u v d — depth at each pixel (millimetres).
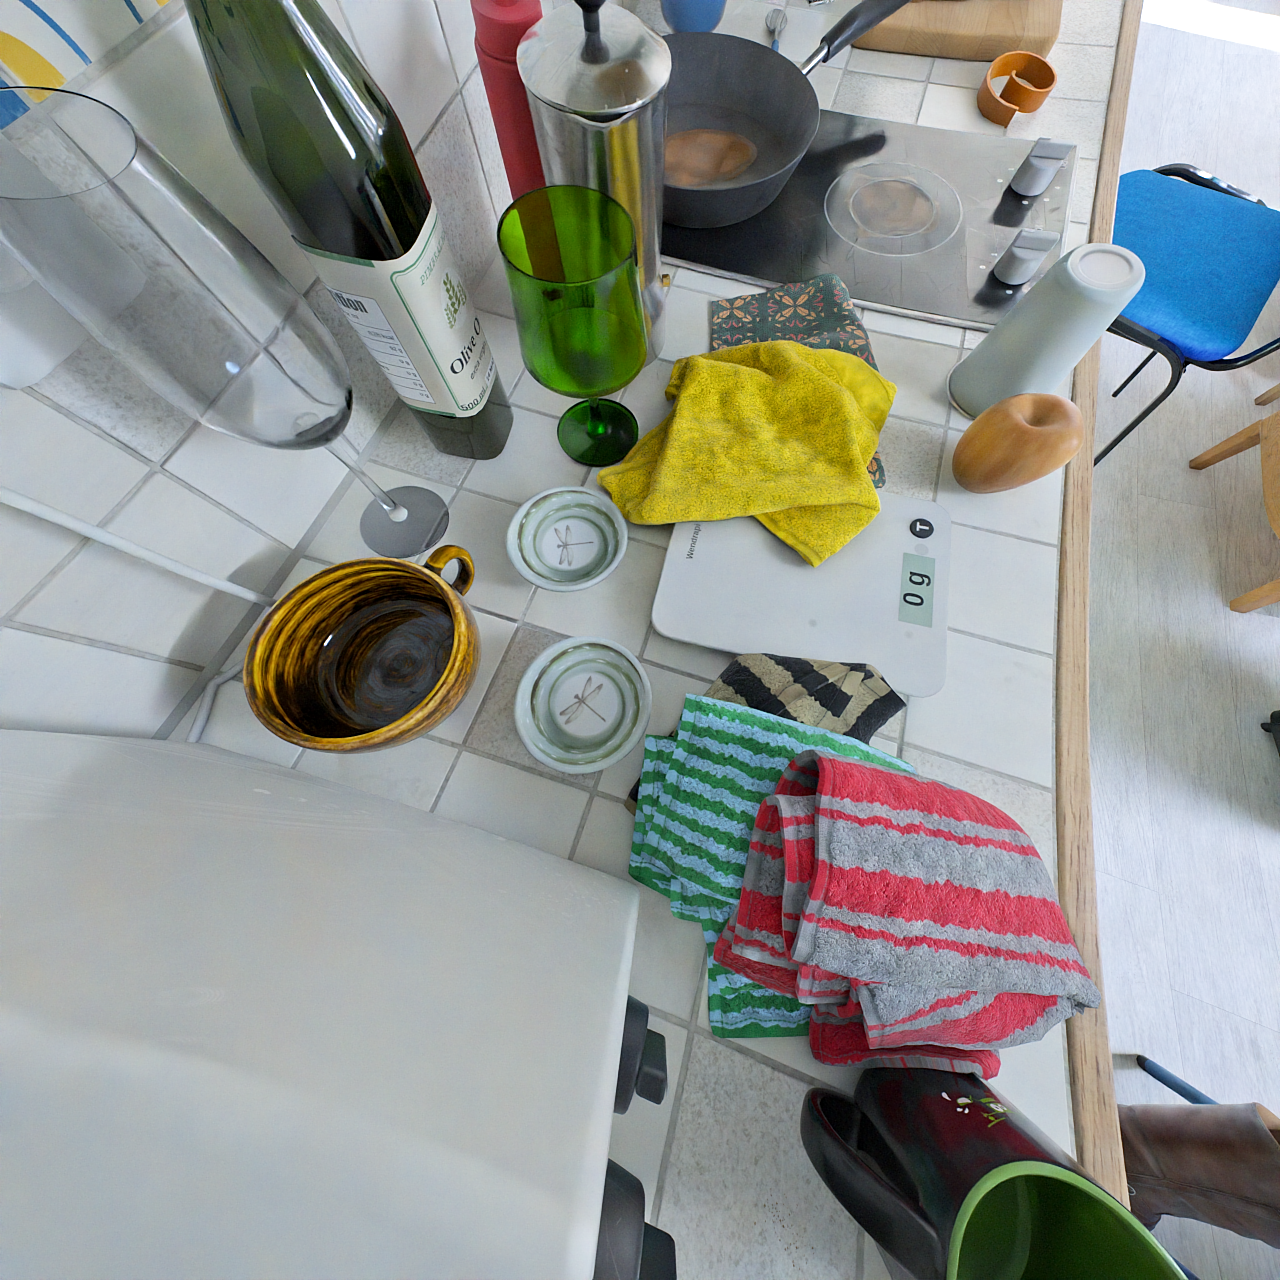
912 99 610
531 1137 80
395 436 426
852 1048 274
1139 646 1333
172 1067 76
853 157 566
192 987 91
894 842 244
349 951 115
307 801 238
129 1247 68
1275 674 1315
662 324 442
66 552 264
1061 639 372
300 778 286
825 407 384
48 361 235
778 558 372
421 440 425
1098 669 1308
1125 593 1388
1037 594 385
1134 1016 1051
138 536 288
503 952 139
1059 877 316
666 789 277
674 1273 116
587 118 362
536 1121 84
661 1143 266
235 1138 71
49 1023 78
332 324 360
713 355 437
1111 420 1604
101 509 271
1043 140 519
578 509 392
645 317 417
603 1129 89
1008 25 619
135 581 293
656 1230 123
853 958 230
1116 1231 214
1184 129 2099
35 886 111
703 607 355
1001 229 526
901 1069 258
